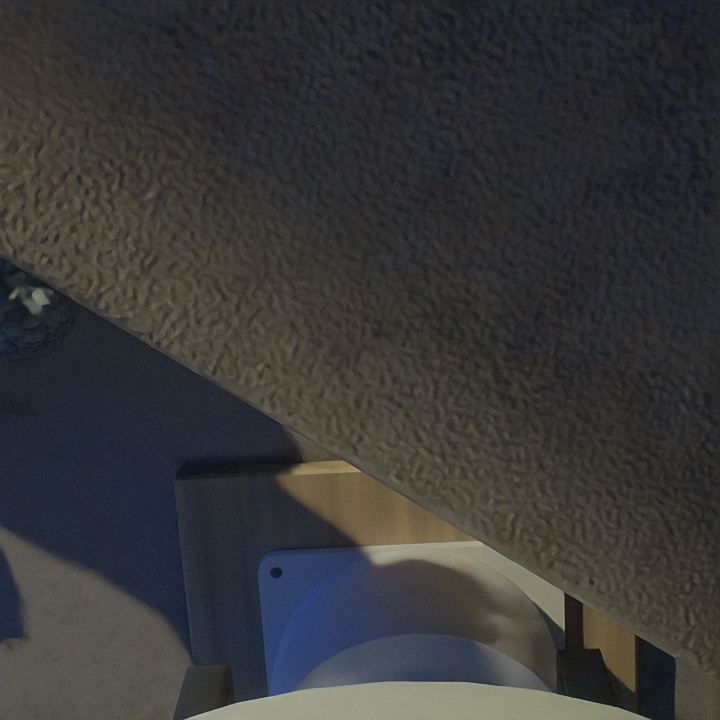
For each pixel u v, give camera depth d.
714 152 0.079
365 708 0.088
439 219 0.080
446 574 0.522
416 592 0.505
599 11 0.076
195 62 0.077
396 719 0.086
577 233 0.080
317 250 0.081
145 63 0.077
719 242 0.081
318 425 0.084
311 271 0.081
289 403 0.084
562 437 0.084
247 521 0.543
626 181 0.079
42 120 0.078
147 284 0.081
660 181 0.079
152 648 0.574
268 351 0.083
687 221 0.080
